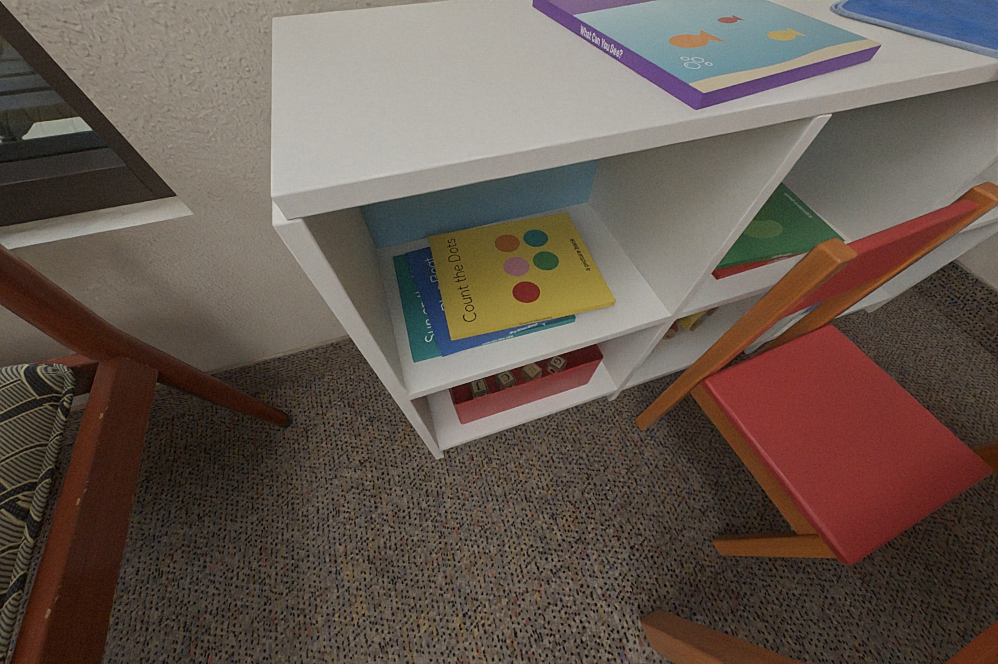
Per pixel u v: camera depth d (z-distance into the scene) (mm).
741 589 624
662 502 698
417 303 506
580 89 259
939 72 283
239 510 681
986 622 603
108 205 464
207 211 464
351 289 289
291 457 735
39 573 295
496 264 519
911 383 844
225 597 609
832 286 410
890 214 547
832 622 601
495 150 215
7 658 564
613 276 554
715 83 242
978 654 268
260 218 495
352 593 614
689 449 754
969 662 265
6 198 423
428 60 283
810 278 348
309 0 338
